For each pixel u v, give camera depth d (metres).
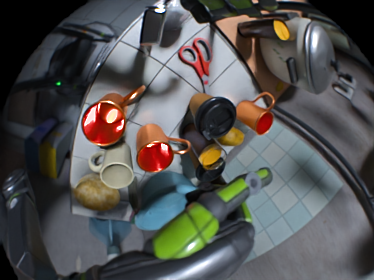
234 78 0.271
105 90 0.176
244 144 0.475
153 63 0.181
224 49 0.198
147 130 0.256
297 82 0.200
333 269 0.142
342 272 0.109
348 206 0.172
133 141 0.299
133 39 0.120
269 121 0.322
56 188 0.532
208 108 0.203
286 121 0.364
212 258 0.057
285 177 0.344
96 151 0.261
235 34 0.165
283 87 0.336
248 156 0.453
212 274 0.054
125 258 0.052
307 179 0.291
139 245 0.795
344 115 0.188
